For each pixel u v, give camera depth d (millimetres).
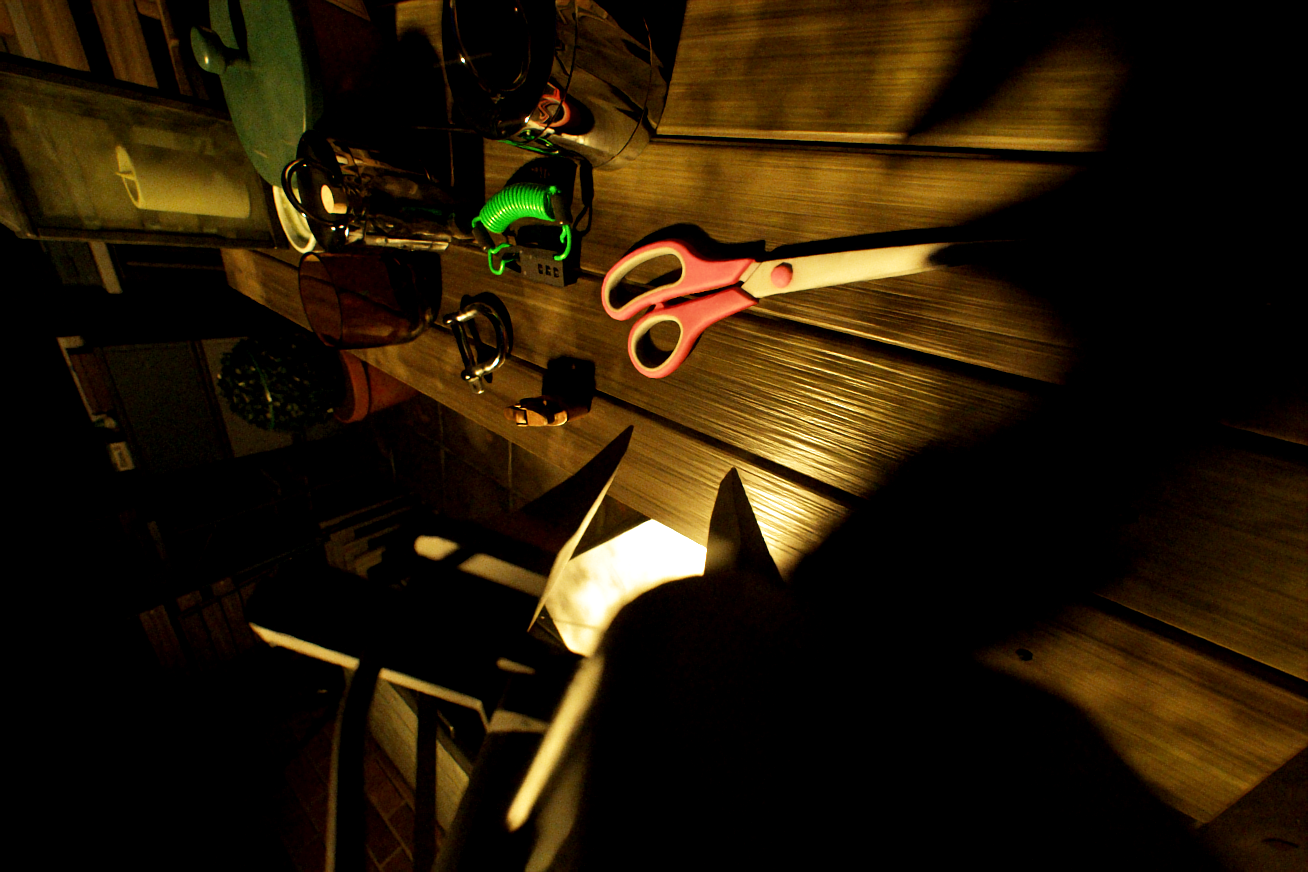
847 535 254
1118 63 153
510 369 388
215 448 2001
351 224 323
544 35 186
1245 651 174
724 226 246
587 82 205
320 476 3050
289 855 1422
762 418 265
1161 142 152
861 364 226
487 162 337
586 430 354
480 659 108
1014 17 164
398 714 1378
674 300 278
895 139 194
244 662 1929
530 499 1697
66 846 1365
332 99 337
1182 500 173
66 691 5322
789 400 252
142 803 1480
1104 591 194
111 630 5447
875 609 256
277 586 100
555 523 119
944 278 197
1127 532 185
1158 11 145
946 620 235
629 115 234
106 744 1609
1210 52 142
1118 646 196
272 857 1412
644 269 283
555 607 620
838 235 216
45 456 4536
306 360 1535
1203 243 153
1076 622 203
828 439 245
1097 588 195
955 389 205
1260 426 157
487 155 335
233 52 336
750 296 239
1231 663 178
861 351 224
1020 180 175
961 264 187
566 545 106
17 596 4713
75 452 4687
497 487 1807
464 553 94
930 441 217
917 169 192
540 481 1629
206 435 1960
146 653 4939
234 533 3703
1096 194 164
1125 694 199
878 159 199
